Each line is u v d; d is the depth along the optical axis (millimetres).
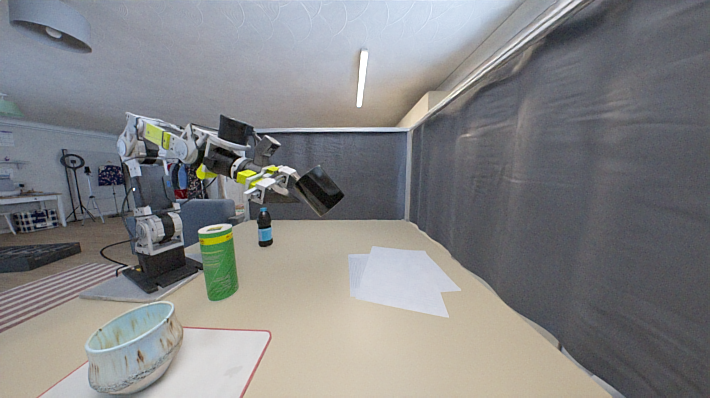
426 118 745
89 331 280
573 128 256
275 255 592
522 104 333
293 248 649
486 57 1416
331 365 247
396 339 287
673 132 162
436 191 697
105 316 314
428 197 779
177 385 211
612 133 210
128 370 182
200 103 2500
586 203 242
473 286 422
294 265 527
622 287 199
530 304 316
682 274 157
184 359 244
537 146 302
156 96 2216
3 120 2587
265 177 330
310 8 1068
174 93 2156
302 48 1430
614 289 205
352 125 3814
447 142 622
